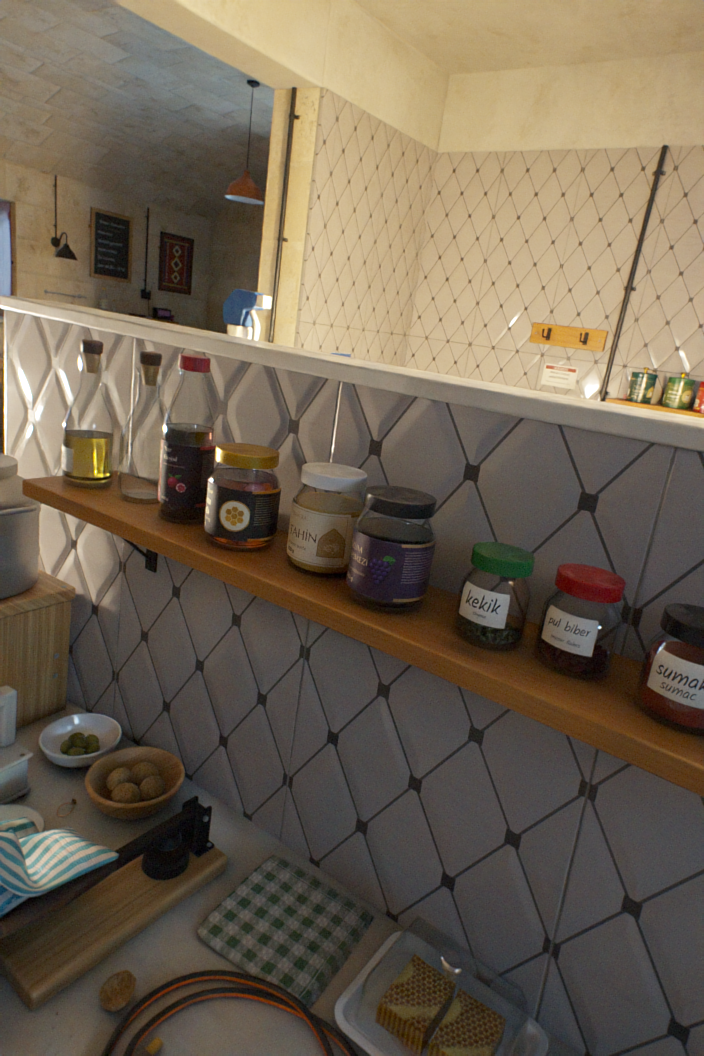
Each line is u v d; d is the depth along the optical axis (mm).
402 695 791
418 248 3323
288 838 928
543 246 3035
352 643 822
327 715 860
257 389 852
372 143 2863
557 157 2959
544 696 545
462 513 716
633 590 631
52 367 1080
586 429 630
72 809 934
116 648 1089
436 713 768
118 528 816
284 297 2809
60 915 767
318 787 885
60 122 5859
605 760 668
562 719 536
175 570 985
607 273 2905
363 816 849
